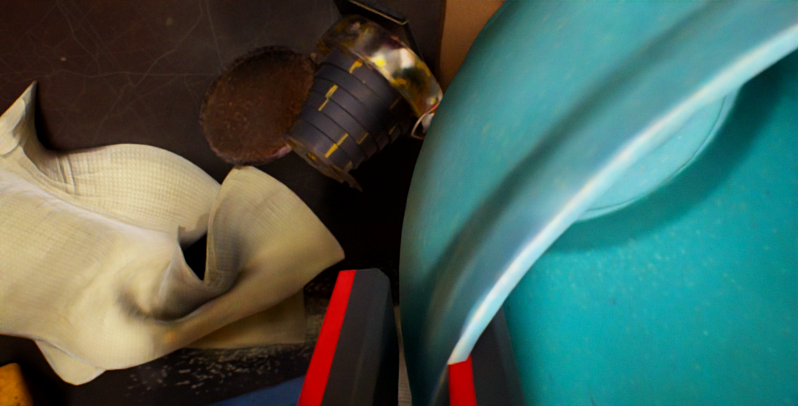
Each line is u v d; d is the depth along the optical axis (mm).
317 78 240
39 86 221
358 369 82
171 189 264
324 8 250
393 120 236
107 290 283
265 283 306
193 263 326
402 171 351
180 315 304
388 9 217
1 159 204
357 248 388
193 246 317
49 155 236
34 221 251
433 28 285
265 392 459
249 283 304
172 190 264
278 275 311
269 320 358
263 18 241
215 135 258
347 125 229
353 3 227
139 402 400
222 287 282
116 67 229
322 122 230
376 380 84
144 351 278
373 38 224
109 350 276
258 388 462
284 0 240
